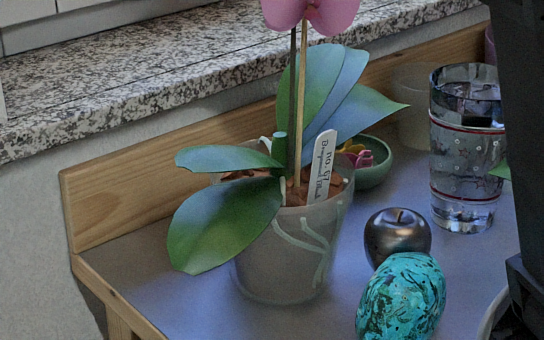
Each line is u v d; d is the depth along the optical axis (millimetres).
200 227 606
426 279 647
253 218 623
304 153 722
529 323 535
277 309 716
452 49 1055
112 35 893
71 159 773
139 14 923
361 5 973
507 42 423
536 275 508
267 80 897
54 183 771
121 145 804
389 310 628
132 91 764
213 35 890
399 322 628
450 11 1007
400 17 951
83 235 787
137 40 879
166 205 840
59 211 786
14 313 796
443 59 1051
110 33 899
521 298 531
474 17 1098
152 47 861
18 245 770
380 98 798
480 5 1097
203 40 877
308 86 706
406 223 724
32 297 802
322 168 662
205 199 636
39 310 814
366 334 643
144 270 767
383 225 722
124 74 799
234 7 971
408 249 712
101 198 784
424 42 1033
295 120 700
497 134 749
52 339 838
